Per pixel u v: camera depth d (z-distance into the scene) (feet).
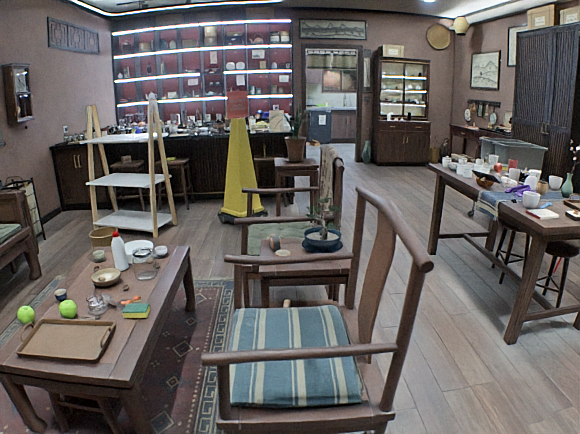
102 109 17.380
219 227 11.697
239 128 10.955
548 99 9.813
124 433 4.244
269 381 3.414
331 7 18.237
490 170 8.098
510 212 5.541
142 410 3.800
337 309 4.670
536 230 4.848
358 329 4.203
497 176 7.146
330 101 29.230
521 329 6.085
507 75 14.485
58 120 13.201
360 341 4.142
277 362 3.681
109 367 3.668
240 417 3.143
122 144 13.845
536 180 6.484
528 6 11.618
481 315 6.675
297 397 3.244
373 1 16.462
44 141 12.263
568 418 3.945
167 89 19.641
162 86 19.567
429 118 20.638
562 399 4.296
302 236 7.127
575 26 8.038
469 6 15.320
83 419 4.380
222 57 18.332
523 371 5.032
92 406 3.944
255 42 18.326
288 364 3.648
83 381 3.526
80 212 13.516
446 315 6.790
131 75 19.250
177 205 14.041
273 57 19.231
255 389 3.316
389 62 18.637
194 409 4.768
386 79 19.756
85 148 12.826
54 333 4.136
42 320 4.310
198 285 8.176
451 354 5.690
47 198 12.581
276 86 19.540
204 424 4.512
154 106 10.093
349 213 12.763
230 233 11.197
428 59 19.399
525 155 9.691
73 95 14.286
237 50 19.033
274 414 3.174
